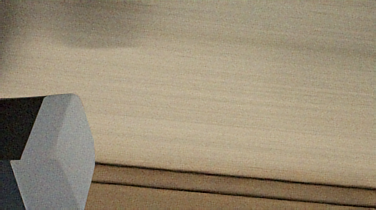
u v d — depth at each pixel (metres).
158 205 0.167
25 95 0.141
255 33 0.115
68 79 0.134
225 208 0.168
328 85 0.129
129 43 0.120
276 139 0.153
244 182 0.173
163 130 0.152
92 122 0.151
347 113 0.139
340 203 0.173
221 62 0.124
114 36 0.119
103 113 0.147
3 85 0.138
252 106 0.139
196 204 0.168
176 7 0.110
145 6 0.110
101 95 0.139
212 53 0.122
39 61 0.128
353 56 0.120
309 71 0.125
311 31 0.113
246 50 0.120
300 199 0.173
